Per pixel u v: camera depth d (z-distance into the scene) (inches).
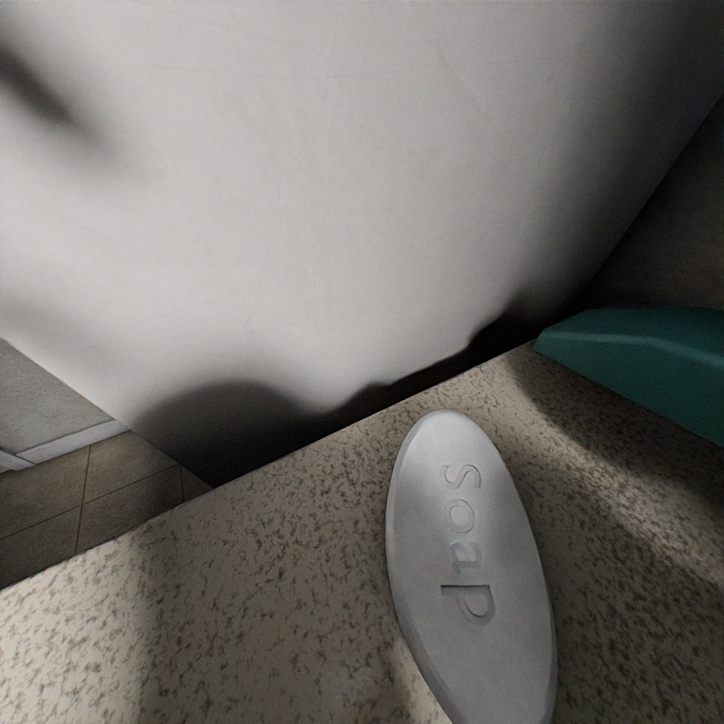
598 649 3.75
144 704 3.38
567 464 5.44
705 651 3.75
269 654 3.67
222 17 2.33
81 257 2.93
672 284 8.63
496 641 2.99
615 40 4.19
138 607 3.96
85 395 3.95
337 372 6.44
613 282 9.98
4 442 36.28
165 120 2.57
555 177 5.56
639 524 4.76
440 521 3.86
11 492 37.65
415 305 6.16
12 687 3.45
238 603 4.01
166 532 4.58
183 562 4.32
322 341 5.51
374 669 3.60
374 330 6.06
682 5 4.34
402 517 3.88
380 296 5.45
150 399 4.50
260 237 3.65
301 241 3.95
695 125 6.68
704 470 5.40
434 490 4.10
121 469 39.91
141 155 2.64
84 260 2.96
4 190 2.39
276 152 3.13
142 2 2.11
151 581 4.16
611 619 3.95
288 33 2.57
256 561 4.34
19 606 3.95
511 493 4.09
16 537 34.22
